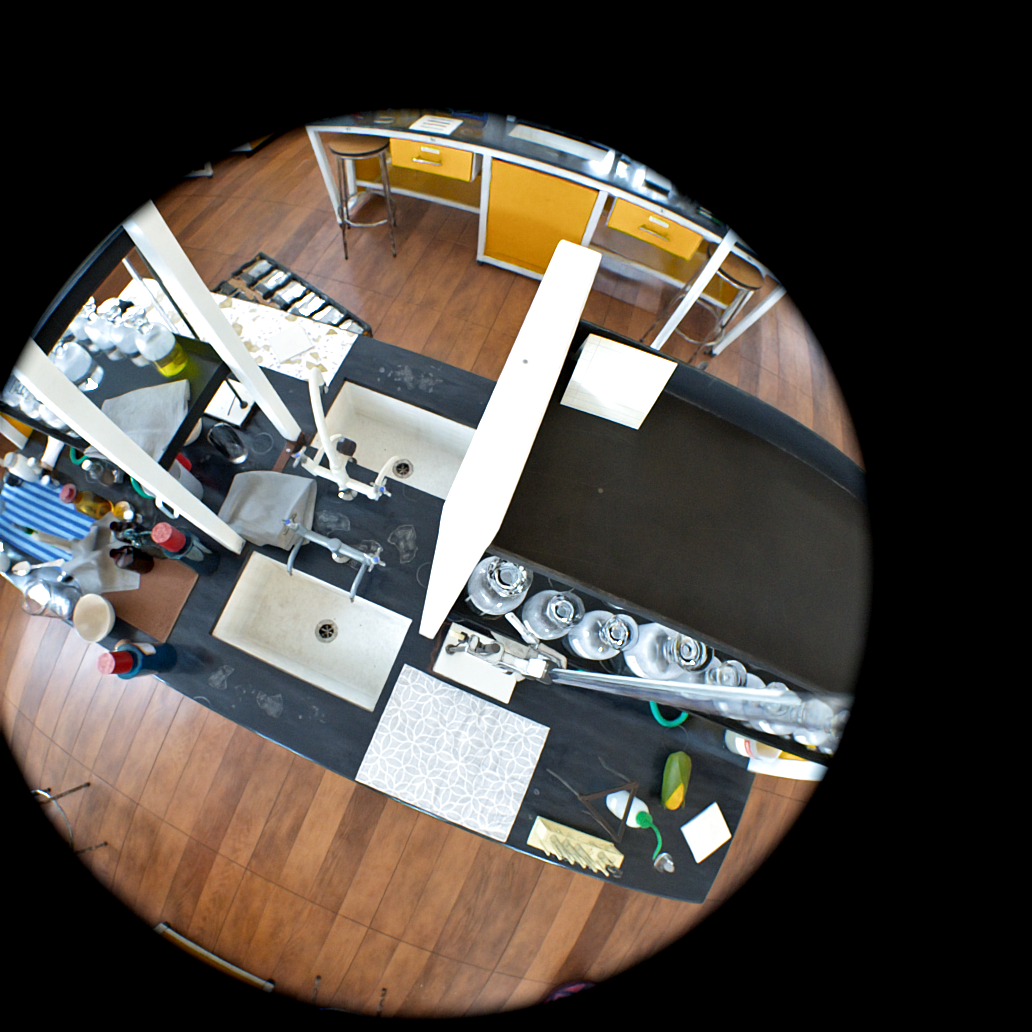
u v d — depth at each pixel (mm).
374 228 2362
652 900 1536
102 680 1747
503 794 922
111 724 1702
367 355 1188
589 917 1528
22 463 1017
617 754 941
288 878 1570
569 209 1667
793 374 2155
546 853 830
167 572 1035
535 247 1993
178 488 731
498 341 2154
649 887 865
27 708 1704
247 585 1107
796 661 338
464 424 1155
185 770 1665
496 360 2125
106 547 1011
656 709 935
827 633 343
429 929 1525
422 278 2258
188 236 2385
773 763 848
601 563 358
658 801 914
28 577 1034
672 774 886
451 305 2210
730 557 360
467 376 1172
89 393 779
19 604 1822
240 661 990
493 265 2287
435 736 951
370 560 921
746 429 391
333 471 937
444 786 926
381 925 1528
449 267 2280
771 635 343
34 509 1079
